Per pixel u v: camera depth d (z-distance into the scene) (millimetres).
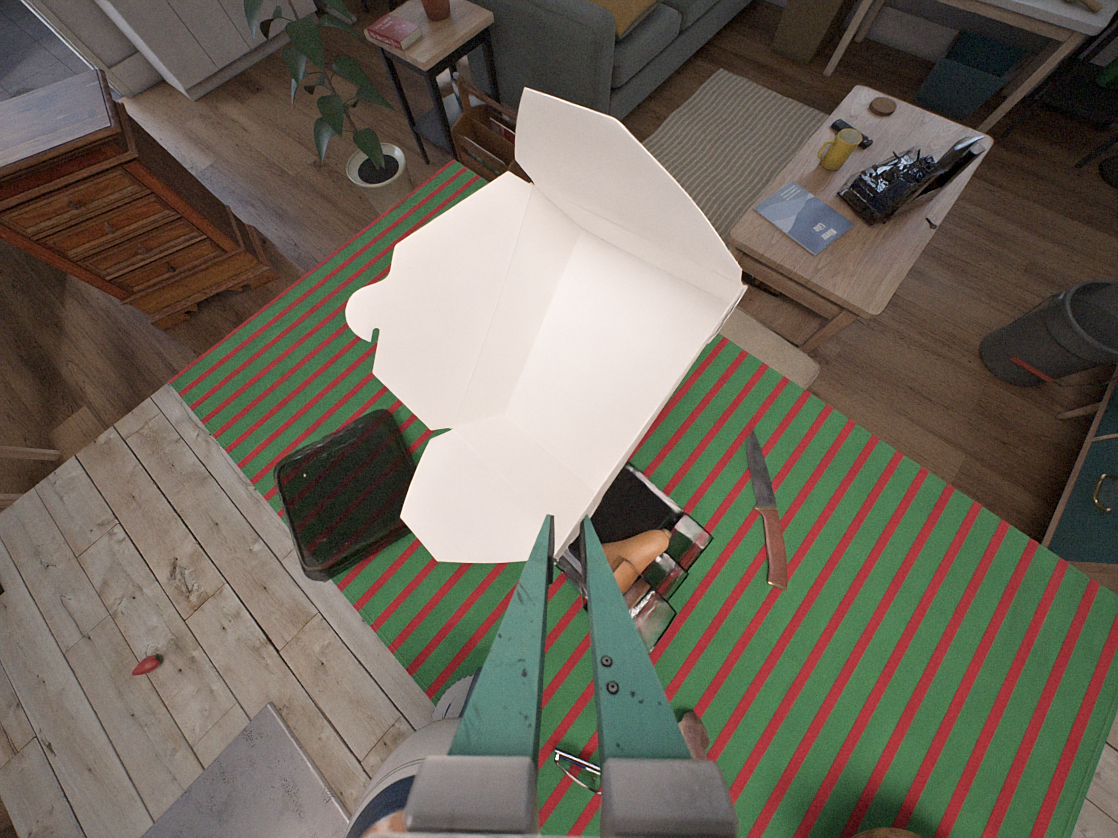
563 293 307
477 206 217
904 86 2035
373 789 292
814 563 541
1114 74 1649
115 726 510
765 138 1939
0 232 1187
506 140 1589
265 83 2270
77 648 544
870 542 548
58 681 531
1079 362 1257
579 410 324
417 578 556
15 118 1132
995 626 507
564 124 140
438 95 1505
